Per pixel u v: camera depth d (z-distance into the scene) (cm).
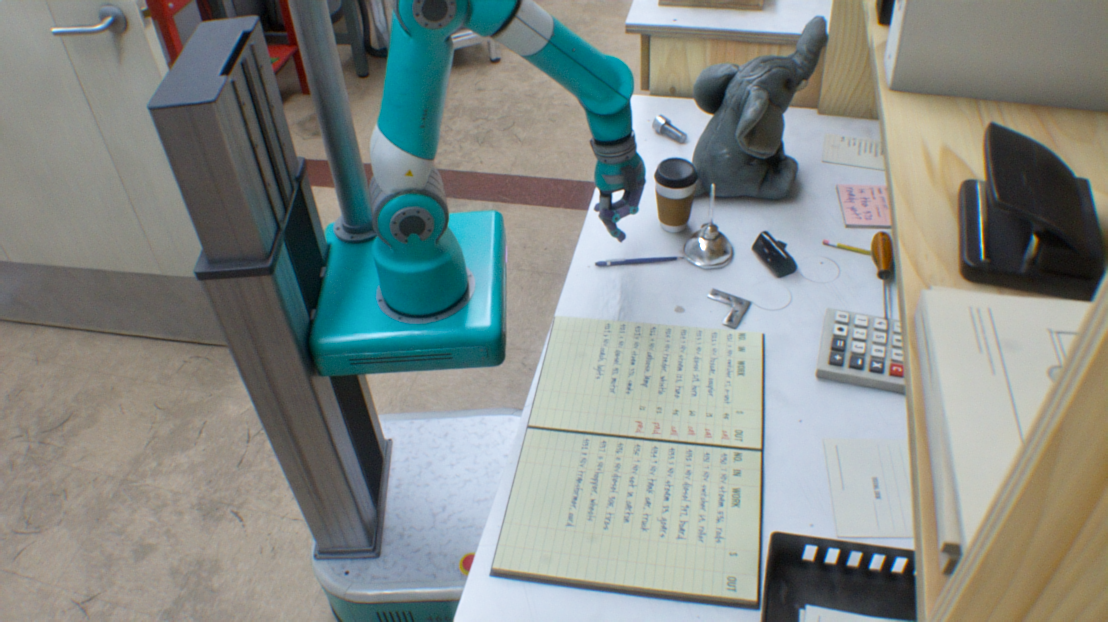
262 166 109.2
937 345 51.6
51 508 197.5
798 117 157.8
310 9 114.3
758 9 158.5
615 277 128.9
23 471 206.6
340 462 137.8
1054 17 71.8
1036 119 75.8
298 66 329.6
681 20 157.5
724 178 136.0
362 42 336.0
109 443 211.8
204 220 106.3
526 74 334.7
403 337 122.9
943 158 72.2
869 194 137.8
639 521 96.4
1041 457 30.2
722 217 137.4
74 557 186.9
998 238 61.5
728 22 155.7
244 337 118.3
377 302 128.1
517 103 318.6
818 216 135.8
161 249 212.4
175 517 193.8
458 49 355.6
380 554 155.4
